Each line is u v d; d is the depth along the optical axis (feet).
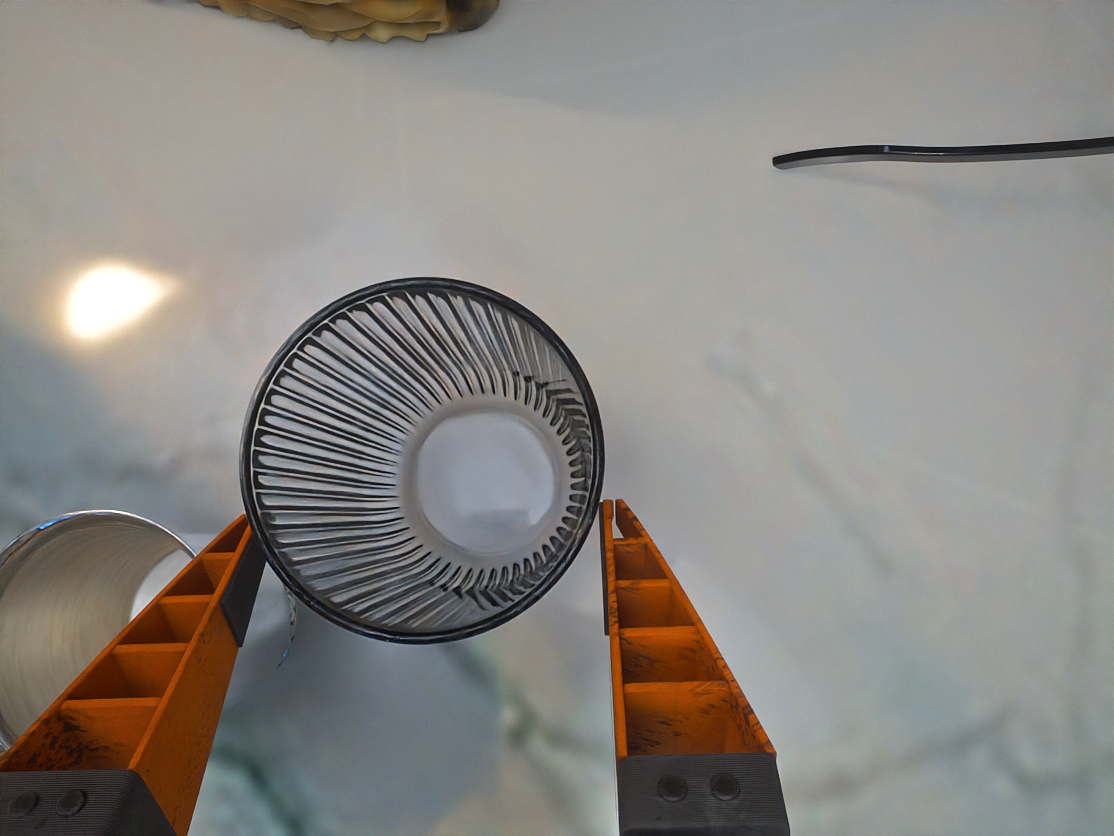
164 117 1.108
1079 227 1.040
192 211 1.093
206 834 1.012
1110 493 1.006
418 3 0.986
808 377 1.036
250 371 1.068
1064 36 1.065
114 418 1.070
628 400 1.043
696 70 1.082
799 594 1.010
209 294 1.081
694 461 1.032
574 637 1.017
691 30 1.088
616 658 0.542
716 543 1.021
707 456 1.032
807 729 0.994
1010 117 1.058
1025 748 0.981
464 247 1.072
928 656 0.996
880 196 1.055
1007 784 0.978
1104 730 0.979
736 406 1.036
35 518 1.061
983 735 0.984
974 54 1.068
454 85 1.095
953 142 1.058
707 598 1.014
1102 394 1.018
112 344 1.080
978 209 1.048
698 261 1.057
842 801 0.984
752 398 1.036
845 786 0.986
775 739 0.994
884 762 0.986
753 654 1.005
